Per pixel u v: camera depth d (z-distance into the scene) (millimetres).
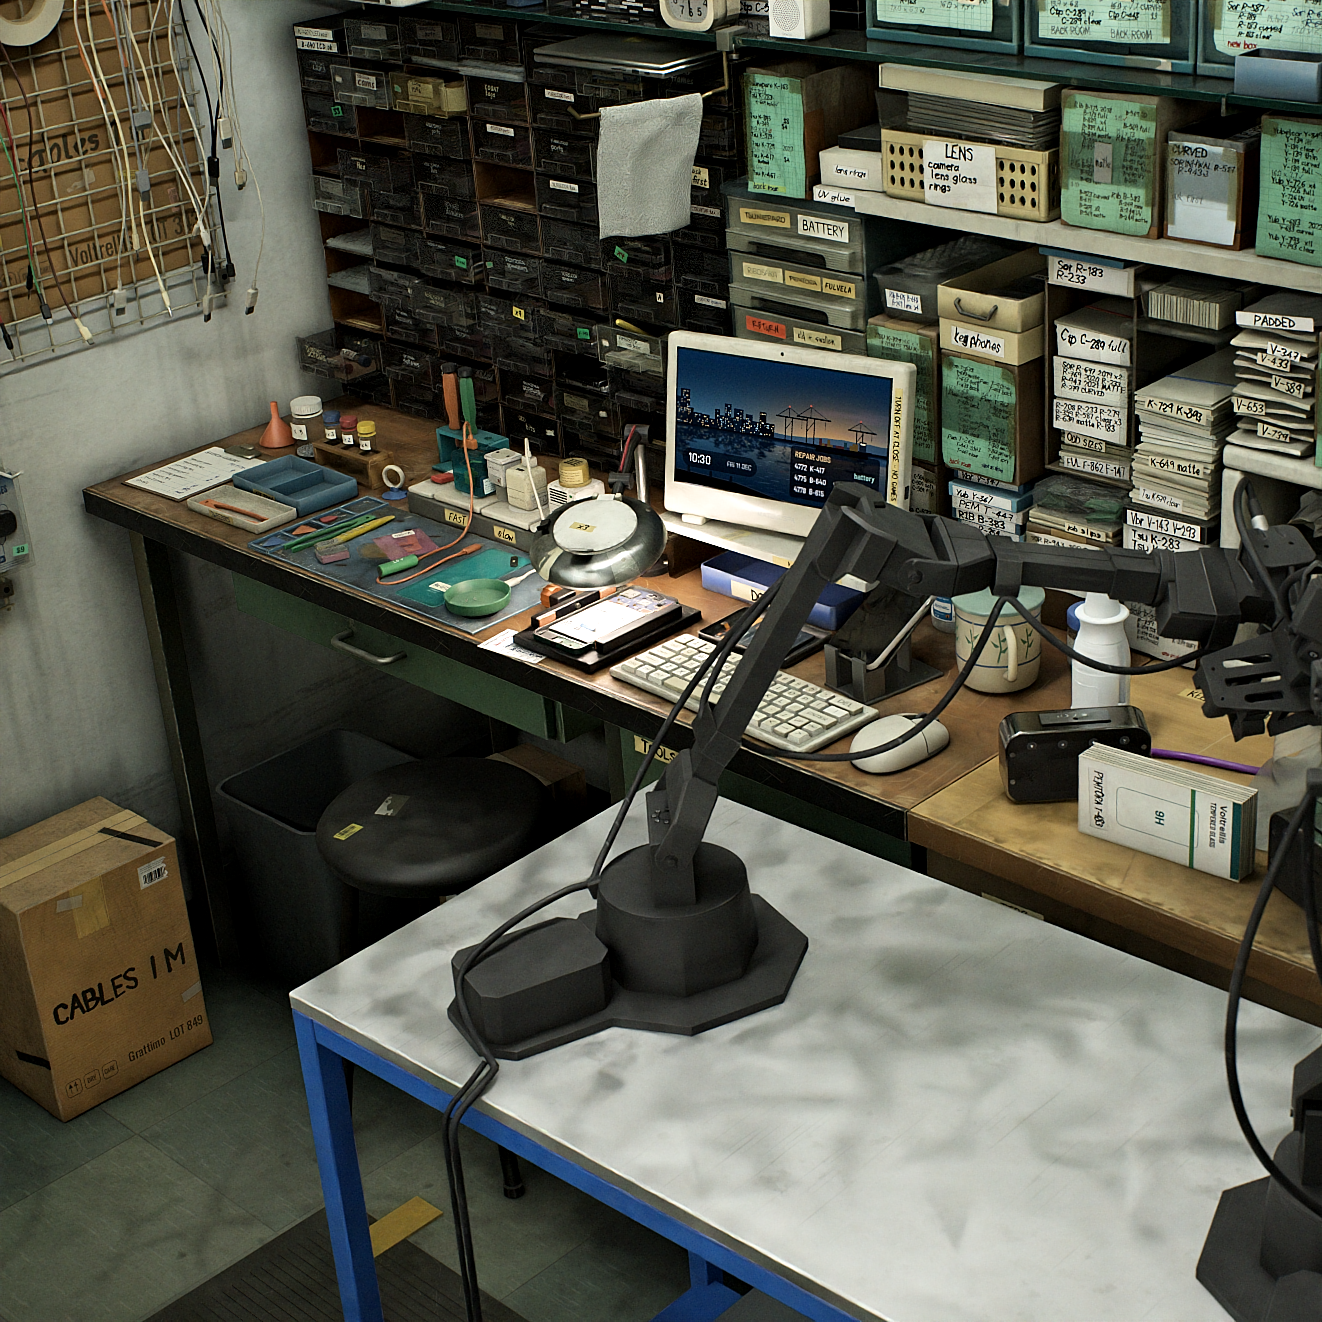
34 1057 3081
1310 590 1591
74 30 2909
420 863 2724
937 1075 1788
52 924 2987
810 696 2342
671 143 2478
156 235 3056
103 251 3021
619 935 1892
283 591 2797
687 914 1869
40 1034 3032
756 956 1939
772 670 1822
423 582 2698
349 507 2932
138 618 3213
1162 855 2039
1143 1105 1737
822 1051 1827
